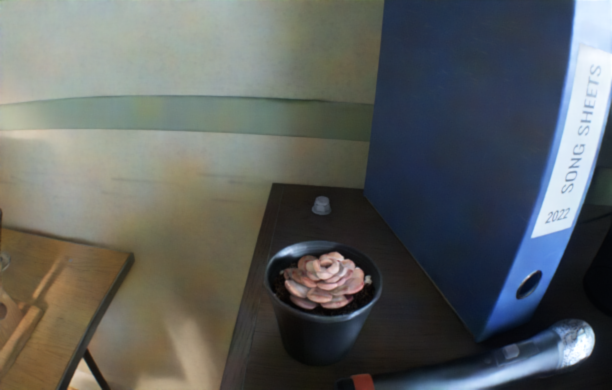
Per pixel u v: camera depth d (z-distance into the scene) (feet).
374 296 0.938
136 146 1.943
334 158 1.928
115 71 1.754
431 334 1.082
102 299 1.769
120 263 2.044
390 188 1.548
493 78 0.908
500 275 0.939
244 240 2.182
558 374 0.884
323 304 0.874
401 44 1.345
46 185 2.091
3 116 1.809
